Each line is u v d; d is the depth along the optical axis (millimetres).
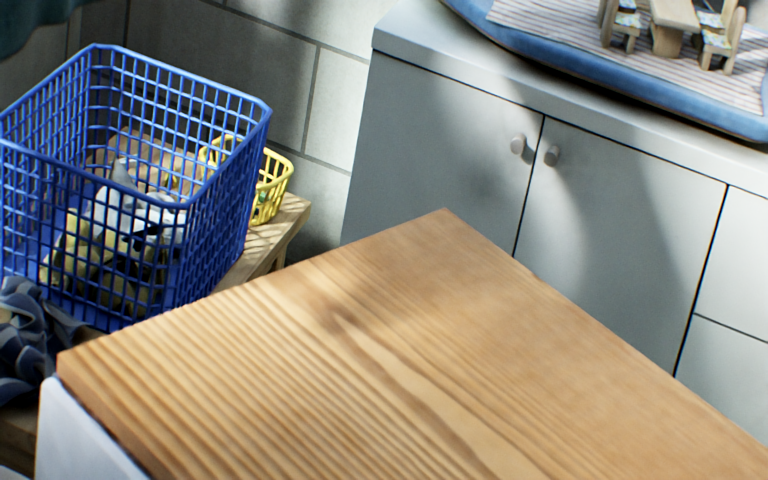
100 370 1517
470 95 2180
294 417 1522
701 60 2186
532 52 2151
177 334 1594
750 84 2177
